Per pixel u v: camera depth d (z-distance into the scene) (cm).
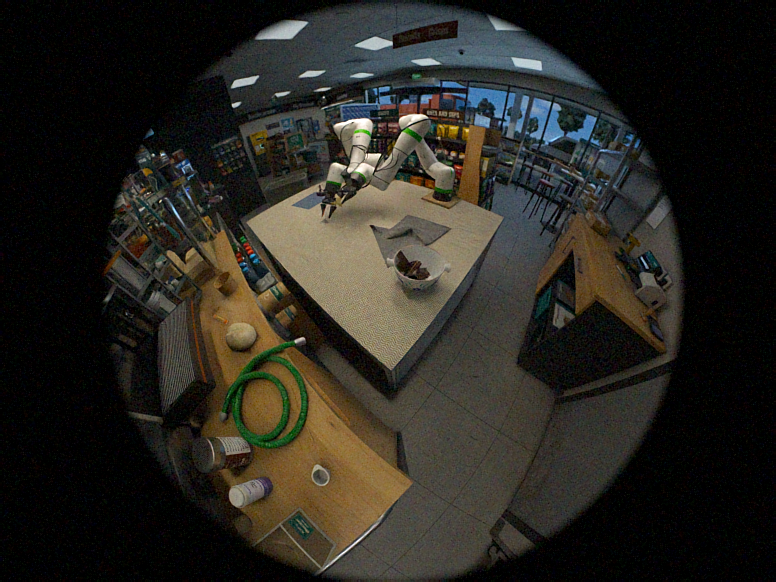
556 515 30.3
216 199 178.2
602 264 63.1
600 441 40.5
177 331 27.7
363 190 138.9
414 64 250.8
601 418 48.7
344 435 29.2
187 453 15.2
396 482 23.4
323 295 72.3
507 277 178.3
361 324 64.1
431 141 187.6
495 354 128.5
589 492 26.8
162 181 47.7
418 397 113.2
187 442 17.1
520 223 253.3
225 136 185.5
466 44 130.9
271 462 23.8
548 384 105.3
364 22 89.7
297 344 42.7
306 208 124.4
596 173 103.5
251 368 34.8
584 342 66.6
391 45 156.9
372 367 127.3
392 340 60.2
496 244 213.9
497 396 108.3
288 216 119.2
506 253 203.1
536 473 62.7
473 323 146.8
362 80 384.7
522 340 133.5
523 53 109.0
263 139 434.9
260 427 28.2
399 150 84.0
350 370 125.8
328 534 15.6
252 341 39.7
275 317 68.3
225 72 105.3
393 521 60.4
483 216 111.1
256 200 315.8
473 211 115.0
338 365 128.0
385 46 160.3
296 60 159.6
